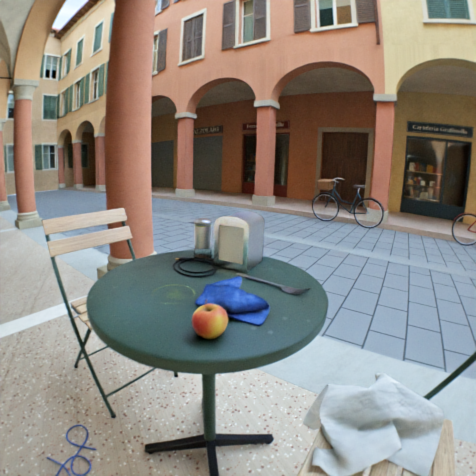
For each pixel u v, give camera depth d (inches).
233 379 49.65
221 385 47.92
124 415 38.84
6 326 58.09
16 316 63.59
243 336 17.96
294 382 48.55
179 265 30.80
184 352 16.02
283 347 16.84
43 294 78.49
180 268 29.83
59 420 35.09
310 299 23.45
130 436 34.85
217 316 16.85
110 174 76.00
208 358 15.56
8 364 45.03
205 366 15.41
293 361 54.93
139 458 31.20
